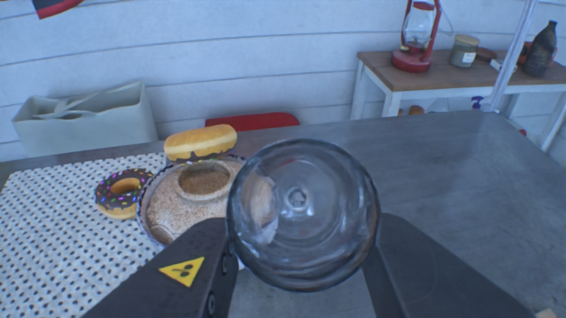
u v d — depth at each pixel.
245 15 0.986
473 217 0.521
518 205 0.542
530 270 0.441
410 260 0.101
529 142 0.693
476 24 1.163
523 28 0.649
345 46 1.121
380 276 0.106
